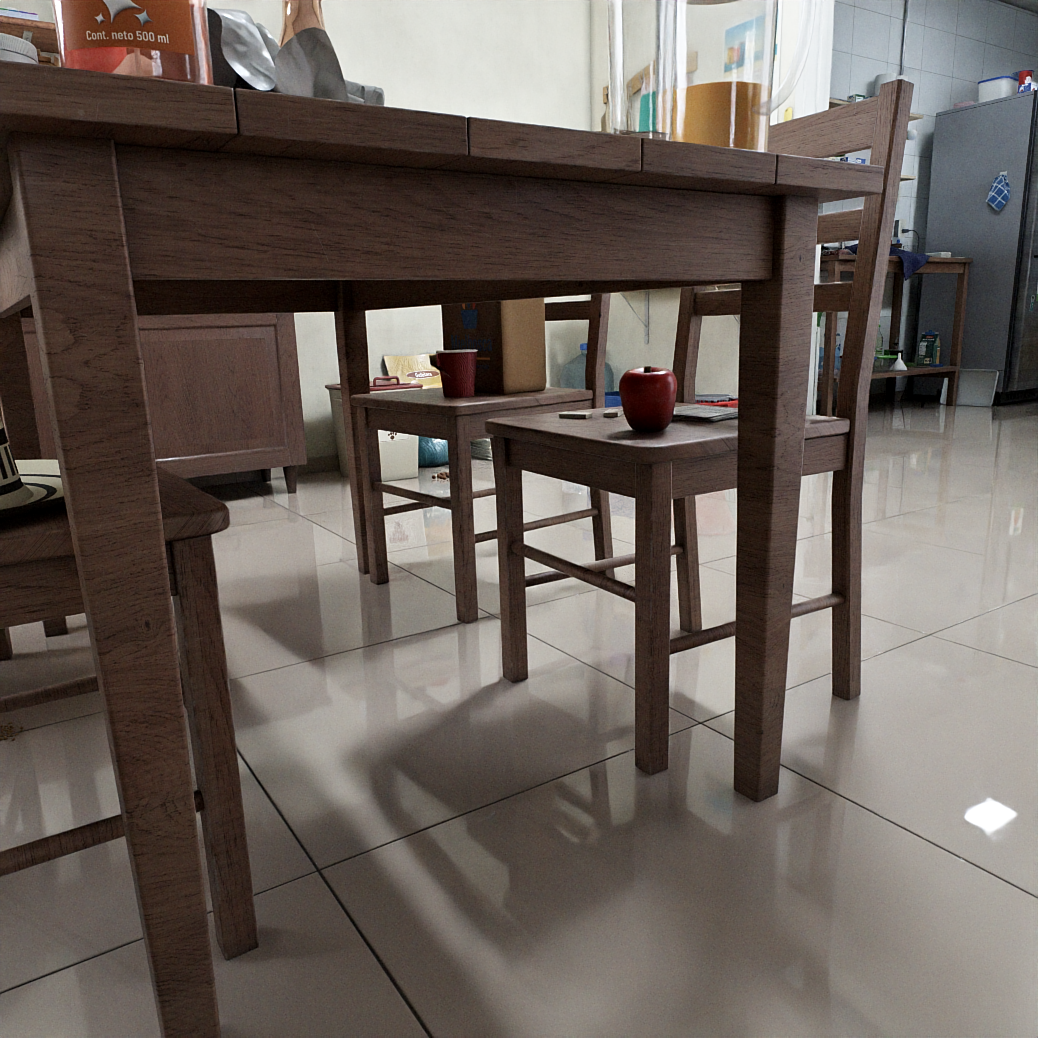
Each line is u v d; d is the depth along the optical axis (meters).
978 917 0.845
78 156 0.525
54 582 0.676
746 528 0.992
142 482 0.582
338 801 1.086
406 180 0.658
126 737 0.610
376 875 0.938
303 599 1.903
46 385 0.572
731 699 1.342
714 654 1.523
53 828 1.046
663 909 0.870
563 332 4.148
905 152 5.339
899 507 2.617
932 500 2.699
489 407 1.649
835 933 0.829
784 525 0.975
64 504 0.763
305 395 3.493
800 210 0.890
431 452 3.596
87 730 1.303
